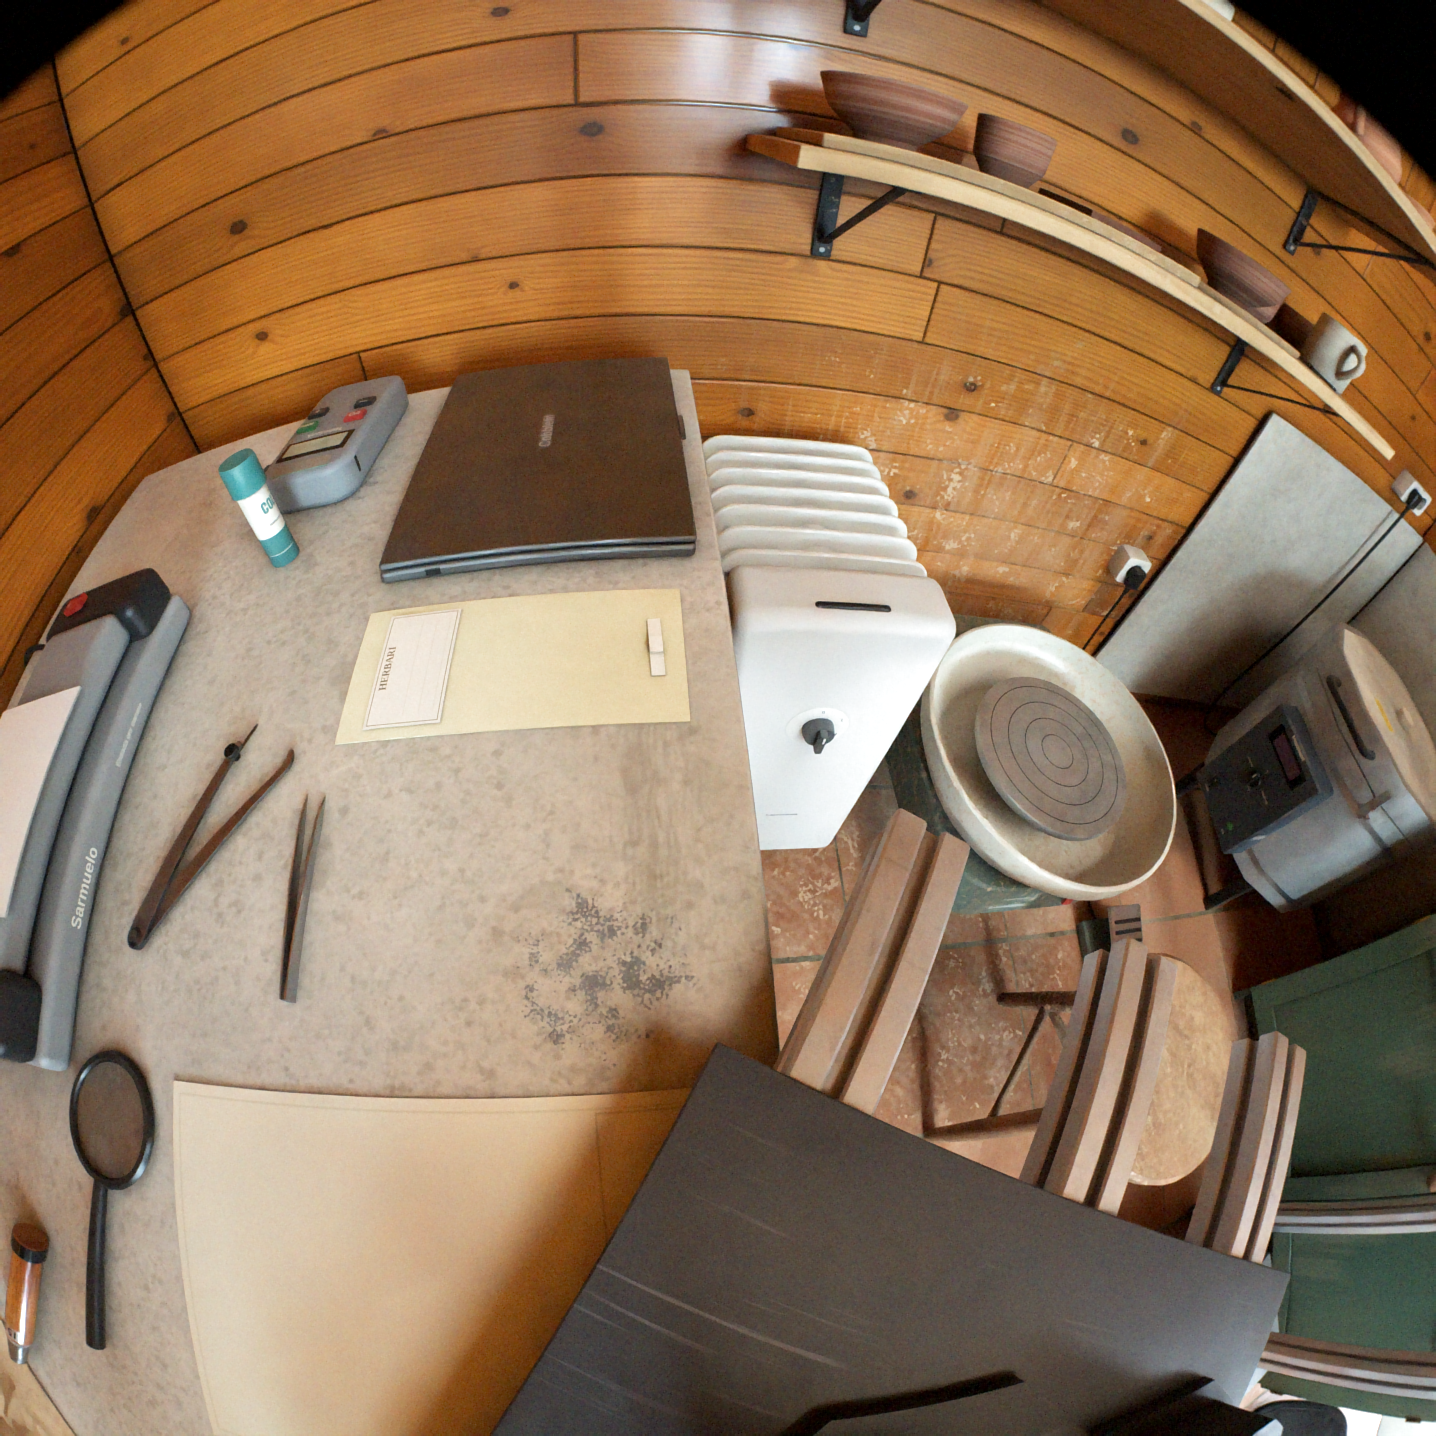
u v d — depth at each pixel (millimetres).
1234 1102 236
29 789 223
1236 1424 107
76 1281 178
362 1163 234
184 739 320
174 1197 214
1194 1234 212
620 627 355
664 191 400
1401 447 391
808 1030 230
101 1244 187
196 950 268
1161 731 1283
